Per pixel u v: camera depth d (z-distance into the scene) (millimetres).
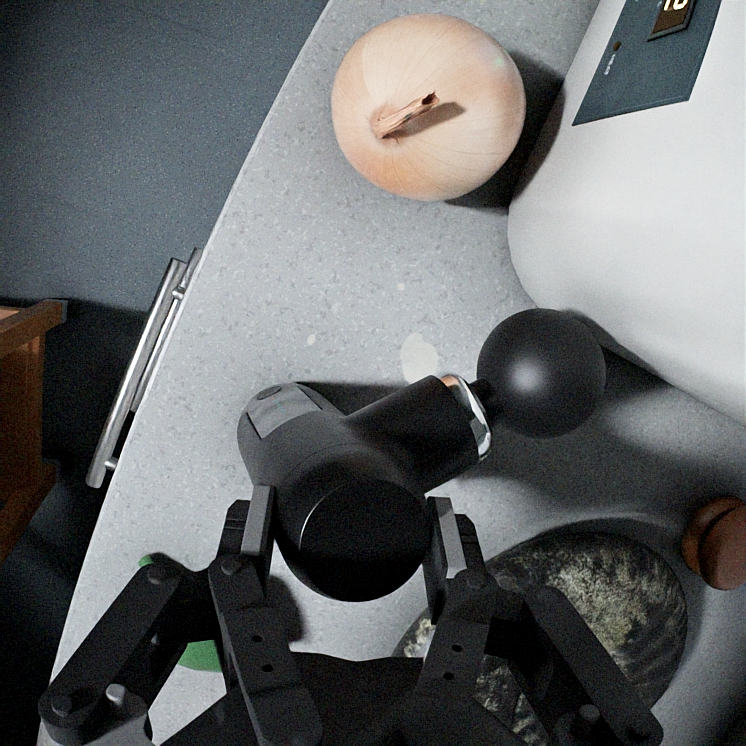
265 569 181
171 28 1036
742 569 357
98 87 1037
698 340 186
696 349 192
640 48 228
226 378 313
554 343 233
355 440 210
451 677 137
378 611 356
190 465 319
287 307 311
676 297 186
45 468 1054
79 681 125
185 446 317
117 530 320
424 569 207
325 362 320
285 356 316
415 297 321
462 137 237
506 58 240
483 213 318
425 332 326
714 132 167
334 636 355
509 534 360
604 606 328
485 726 130
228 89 1082
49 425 1152
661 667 354
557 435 247
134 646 138
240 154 1112
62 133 1043
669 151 187
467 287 325
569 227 246
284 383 306
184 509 324
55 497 1183
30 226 1068
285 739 113
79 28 1001
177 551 328
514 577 323
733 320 162
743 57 161
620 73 238
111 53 1026
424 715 122
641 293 206
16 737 1283
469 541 197
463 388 233
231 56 1069
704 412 367
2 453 934
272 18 1065
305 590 345
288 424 240
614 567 332
